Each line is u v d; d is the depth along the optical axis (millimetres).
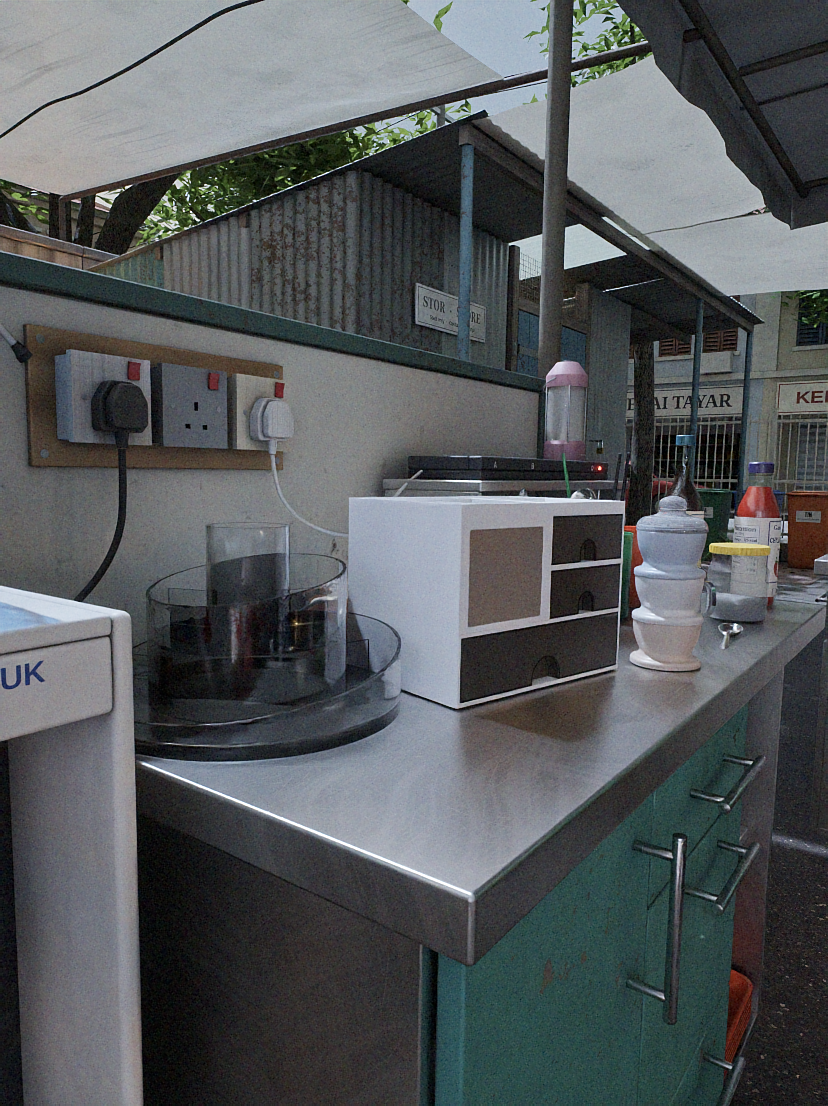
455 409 1290
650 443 9793
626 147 3082
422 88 2815
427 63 2612
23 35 2605
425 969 447
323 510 1048
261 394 888
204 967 569
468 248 2997
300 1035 511
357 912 429
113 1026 453
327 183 3384
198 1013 578
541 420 1534
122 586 807
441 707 687
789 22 2354
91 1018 468
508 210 3864
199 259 3930
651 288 5418
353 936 474
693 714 681
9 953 516
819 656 4577
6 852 509
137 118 3207
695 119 2902
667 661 831
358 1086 482
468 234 2991
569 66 1574
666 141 3044
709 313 6225
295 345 981
